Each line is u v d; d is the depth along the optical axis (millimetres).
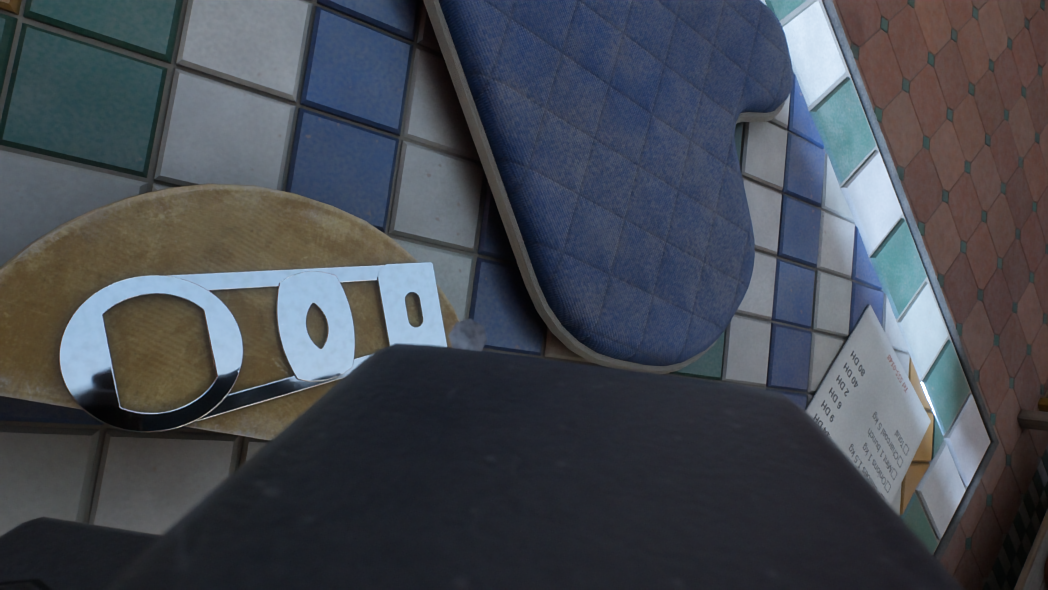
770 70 289
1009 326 2227
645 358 247
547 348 246
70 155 166
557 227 222
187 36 180
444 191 223
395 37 217
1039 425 2199
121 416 142
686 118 259
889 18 1830
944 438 420
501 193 219
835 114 356
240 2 188
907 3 1892
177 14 180
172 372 151
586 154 230
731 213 273
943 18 2010
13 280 136
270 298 164
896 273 388
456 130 227
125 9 172
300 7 197
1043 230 2411
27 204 160
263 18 191
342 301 173
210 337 154
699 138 263
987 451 453
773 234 323
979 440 444
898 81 1850
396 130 214
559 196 223
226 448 183
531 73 217
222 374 155
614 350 239
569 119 226
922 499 401
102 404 140
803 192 338
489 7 209
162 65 178
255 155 189
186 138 179
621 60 240
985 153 2152
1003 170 2229
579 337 234
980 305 2108
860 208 368
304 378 166
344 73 204
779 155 327
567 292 225
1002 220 2214
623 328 238
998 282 2186
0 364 134
